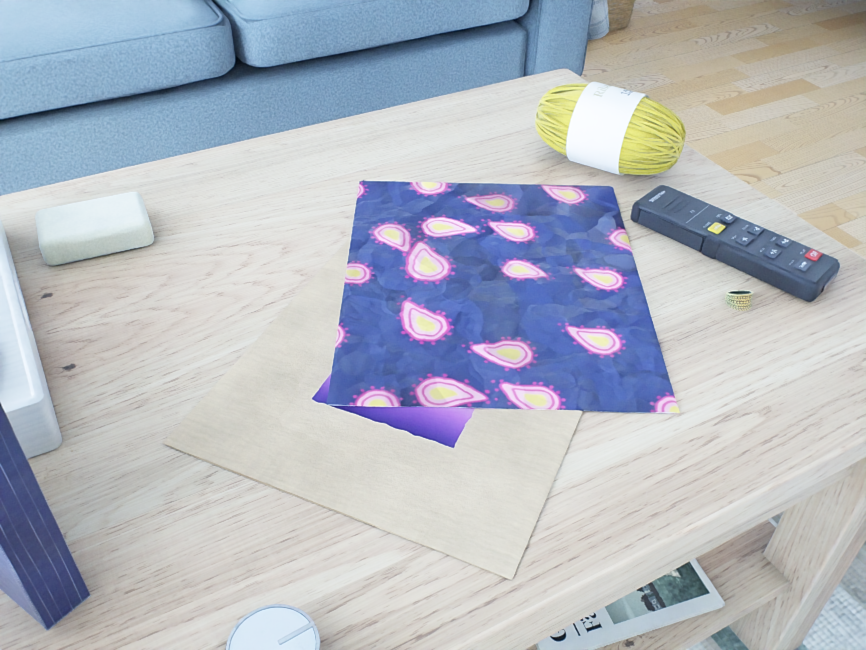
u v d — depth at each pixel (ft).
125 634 1.534
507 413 1.968
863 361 2.134
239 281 2.342
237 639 1.448
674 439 1.921
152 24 4.223
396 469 1.832
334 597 1.599
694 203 2.557
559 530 1.725
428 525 1.722
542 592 1.615
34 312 2.224
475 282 2.344
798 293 2.307
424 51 5.104
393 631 1.548
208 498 1.771
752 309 2.287
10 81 3.961
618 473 1.842
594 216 2.618
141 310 2.238
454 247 2.471
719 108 6.694
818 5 8.518
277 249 2.462
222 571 1.638
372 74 5.008
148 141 4.573
